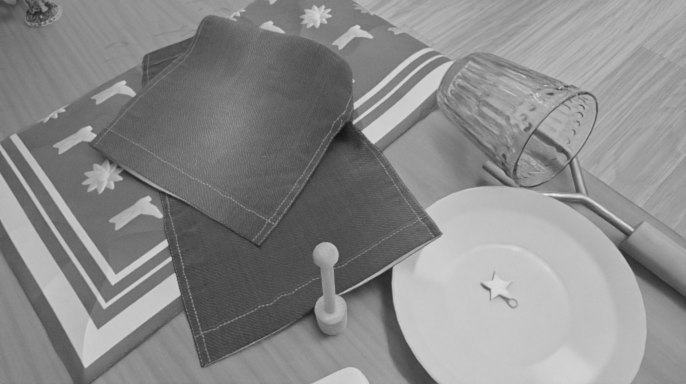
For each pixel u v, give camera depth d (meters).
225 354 0.288
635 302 0.279
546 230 0.321
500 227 0.326
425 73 0.416
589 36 1.438
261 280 0.314
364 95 0.411
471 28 1.472
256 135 0.375
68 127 0.400
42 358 0.292
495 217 0.328
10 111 0.416
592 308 0.292
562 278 0.307
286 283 0.311
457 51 1.412
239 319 0.300
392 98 0.407
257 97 0.383
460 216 0.327
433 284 0.305
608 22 1.475
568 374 0.269
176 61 0.416
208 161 0.368
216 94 0.395
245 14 0.483
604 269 0.299
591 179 0.358
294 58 0.375
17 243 0.336
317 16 0.467
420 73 0.416
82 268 0.324
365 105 0.404
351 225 0.327
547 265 0.313
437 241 0.319
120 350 0.292
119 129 0.377
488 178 0.361
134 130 0.377
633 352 0.263
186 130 0.379
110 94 0.422
